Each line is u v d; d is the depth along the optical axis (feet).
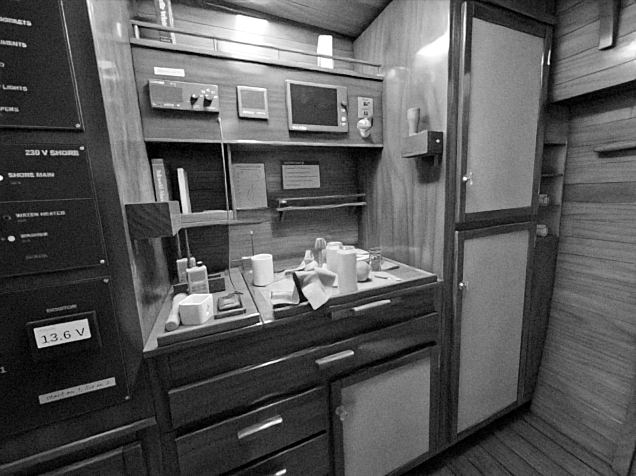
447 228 3.211
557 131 3.867
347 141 3.846
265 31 3.989
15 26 1.565
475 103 3.074
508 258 3.688
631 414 3.468
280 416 2.502
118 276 1.930
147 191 2.750
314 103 3.501
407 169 3.658
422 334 3.168
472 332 3.570
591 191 3.819
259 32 3.957
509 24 3.115
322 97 3.535
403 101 3.593
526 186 3.651
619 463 3.498
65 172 1.735
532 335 4.275
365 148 4.350
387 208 4.160
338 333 2.764
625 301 3.600
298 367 2.546
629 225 3.506
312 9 3.868
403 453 3.316
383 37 3.831
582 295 4.014
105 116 1.789
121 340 1.980
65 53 1.665
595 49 3.256
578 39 3.390
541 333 4.379
